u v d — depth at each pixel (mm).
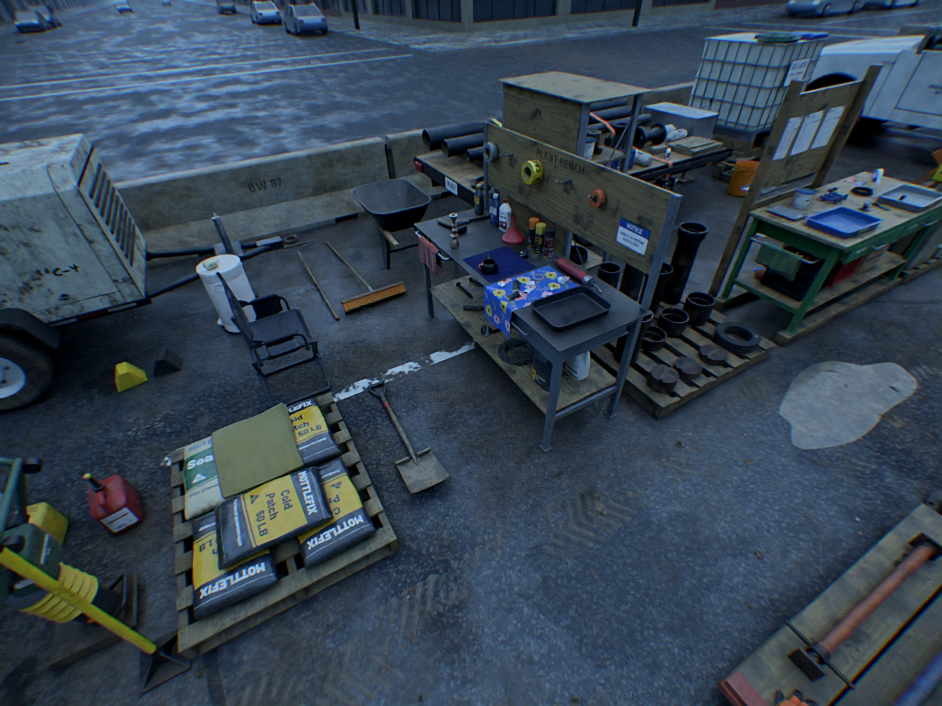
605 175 2351
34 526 1737
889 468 2593
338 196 5481
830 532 2314
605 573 2195
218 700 1856
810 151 3426
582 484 2582
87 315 3329
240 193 4983
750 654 1916
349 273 4560
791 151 3300
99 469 2782
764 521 2372
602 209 2454
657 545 2293
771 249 3234
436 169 4742
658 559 2238
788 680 1679
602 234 2520
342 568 2149
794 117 3082
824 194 3504
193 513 2327
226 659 1969
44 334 3043
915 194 3483
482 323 3323
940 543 2052
